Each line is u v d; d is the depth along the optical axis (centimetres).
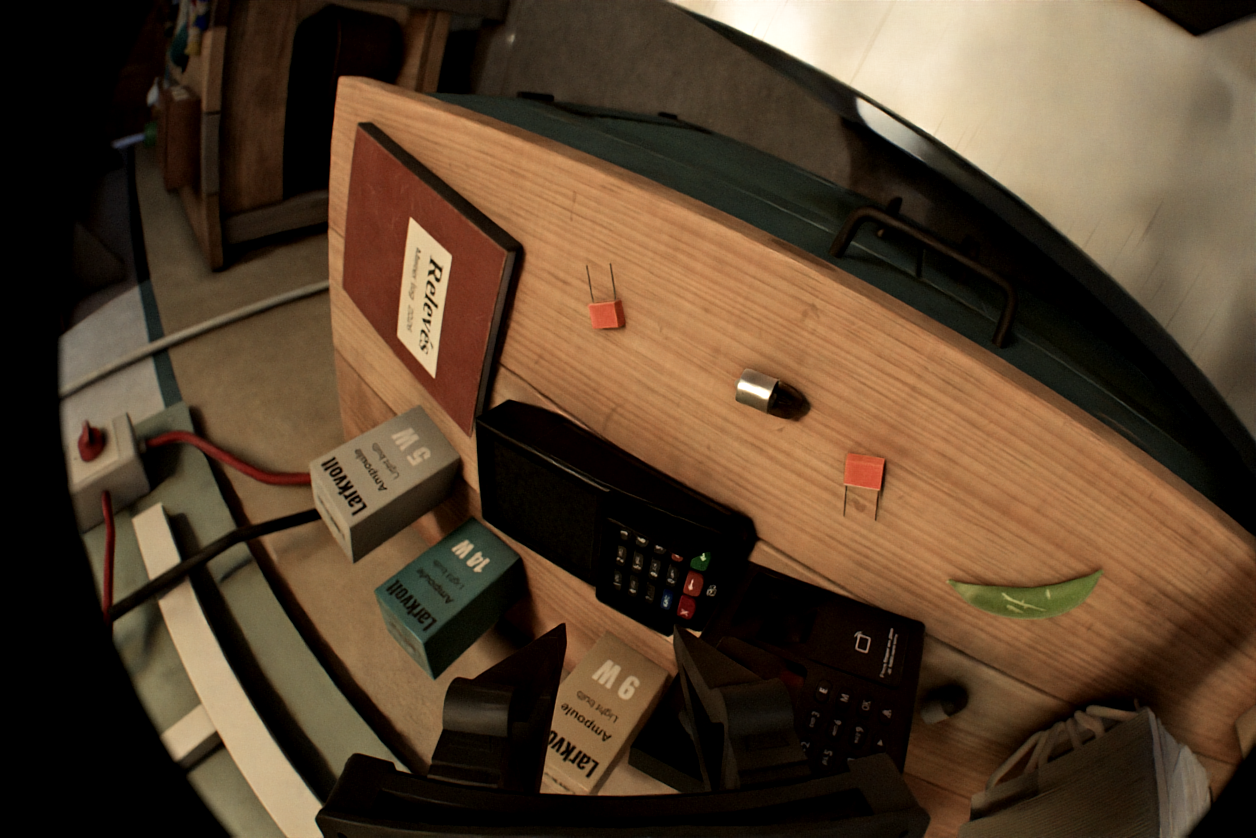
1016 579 20.3
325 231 94.6
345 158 34.2
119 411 34.4
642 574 27.0
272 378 55.1
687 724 17.6
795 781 9.8
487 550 37.2
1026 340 33.3
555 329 28.1
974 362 18.7
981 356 19.4
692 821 8.7
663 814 8.6
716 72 90.2
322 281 78.8
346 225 34.2
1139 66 16.7
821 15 23.6
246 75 56.5
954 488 20.6
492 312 28.2
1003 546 20.2
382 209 30.9
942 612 22.7
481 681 11.4
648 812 8.7
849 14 23.0
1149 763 11.7
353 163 31.4
